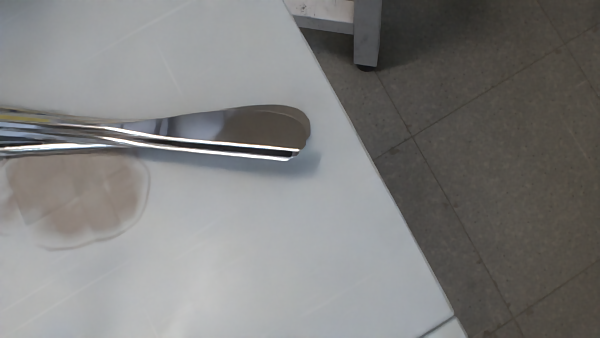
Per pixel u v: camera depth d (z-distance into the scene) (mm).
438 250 1464
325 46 1583
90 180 599
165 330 566
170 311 570
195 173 597
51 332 569
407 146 1520
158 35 629
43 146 600
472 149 1514
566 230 1464
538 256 1453
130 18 634
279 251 578
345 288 569
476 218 1477
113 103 615
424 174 1504
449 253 1462
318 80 613
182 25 630
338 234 580
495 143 1515
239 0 634
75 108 615
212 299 571
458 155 1512
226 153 579
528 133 1518
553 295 1432
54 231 588
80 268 581
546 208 1477
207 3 635
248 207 588
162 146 586
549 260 1450
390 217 582
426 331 560
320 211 585
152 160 601
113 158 602
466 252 1461
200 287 574
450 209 1484
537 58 1559
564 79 1545
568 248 1455
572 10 1585
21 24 637
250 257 578
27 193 597
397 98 1548
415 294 566
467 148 1515
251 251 579
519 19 1583
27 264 583
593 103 1529
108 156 603
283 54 620
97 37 631
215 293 572
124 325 568
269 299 569
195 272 577
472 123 1528
